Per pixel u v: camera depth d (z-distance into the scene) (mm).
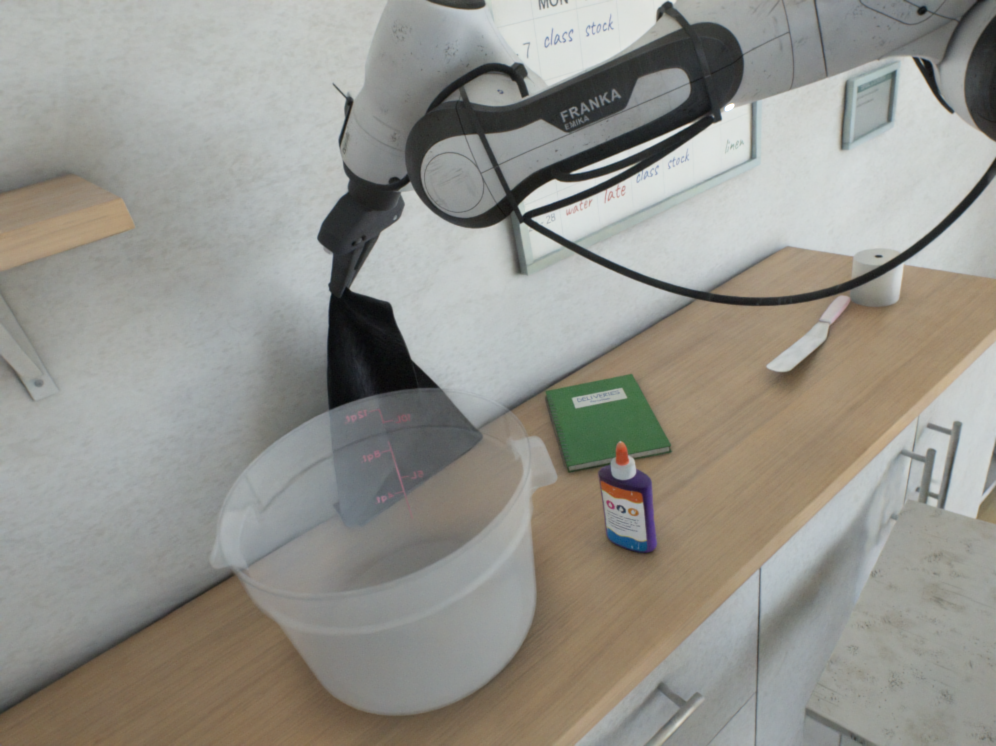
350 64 778
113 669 769
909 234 1869
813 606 938
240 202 750
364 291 879
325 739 641
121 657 783
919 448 1014
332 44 758
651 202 1158
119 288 701
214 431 812
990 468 1849
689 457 902
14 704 764
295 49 736
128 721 702
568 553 792
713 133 1203
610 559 771
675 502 832
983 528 860
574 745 619
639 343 1203
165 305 734
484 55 544
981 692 683
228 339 788
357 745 630
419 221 898
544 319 1097
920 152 1756
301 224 800
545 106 466
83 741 691
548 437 1005
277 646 753
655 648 660
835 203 1563
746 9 432
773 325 1168
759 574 794
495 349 1051
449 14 515
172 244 720
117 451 750
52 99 619
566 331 1137
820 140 1442
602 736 672
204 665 749
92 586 778
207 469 821
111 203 443
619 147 476
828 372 1013
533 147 481
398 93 557
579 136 472
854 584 1022
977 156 1999
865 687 711
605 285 1162
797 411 944
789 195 1433
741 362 1084
